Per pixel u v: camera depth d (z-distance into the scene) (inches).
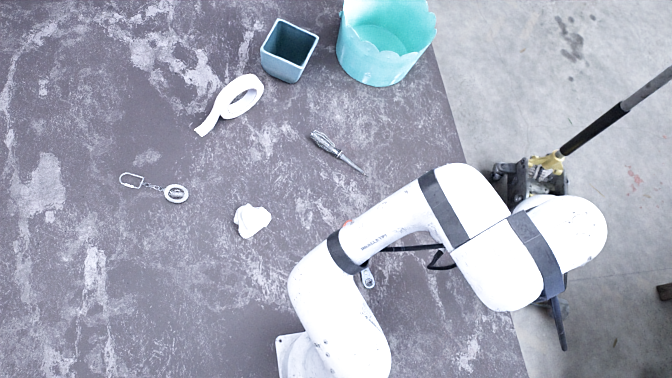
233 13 42.33
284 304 33.84
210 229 34.73
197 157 36.58
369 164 39.52
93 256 32.36
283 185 37.21
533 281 20.39
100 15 39.43
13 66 36.20
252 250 34.80
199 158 36.59
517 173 76.85
